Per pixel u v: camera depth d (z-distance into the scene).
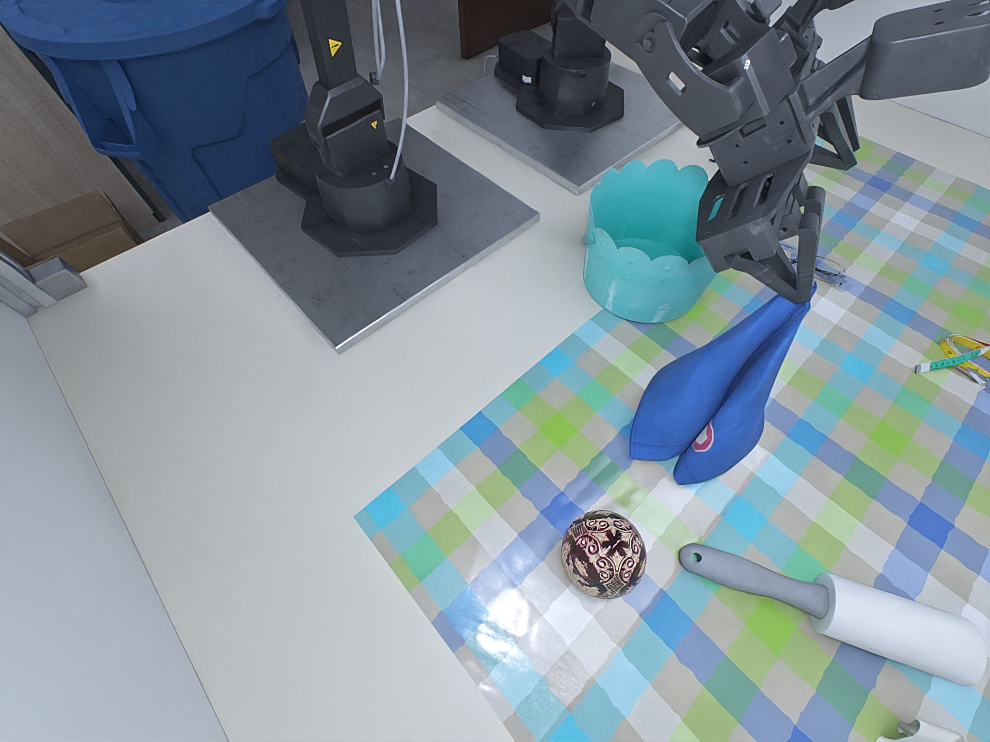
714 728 0.361
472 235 0.645
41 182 1.577
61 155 1.571
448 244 0.635
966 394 0.523
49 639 0.281
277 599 0.412
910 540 0.438
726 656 0.387
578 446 0.490
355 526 0.446
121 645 0.330
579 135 0.779
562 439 0.495
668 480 0.470
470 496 0.461
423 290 0.591
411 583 0.418
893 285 0.614
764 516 0.450
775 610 0.406
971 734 0.359
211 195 1.356
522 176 0.746
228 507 0.456
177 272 0.630
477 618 0.403
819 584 0.387
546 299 0.603
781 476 0.472
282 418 0.509
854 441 0.493
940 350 0.558
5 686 0.238
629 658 0.386
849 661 0.385
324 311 0.571
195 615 0.405
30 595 0.292
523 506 0.456
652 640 0.394
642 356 0.553
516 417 0.509
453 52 2.756
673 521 0.448
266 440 0.495
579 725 0.362
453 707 0.369
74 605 0.318
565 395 0.524
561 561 0.428
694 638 0.394
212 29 1.045
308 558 0.430
